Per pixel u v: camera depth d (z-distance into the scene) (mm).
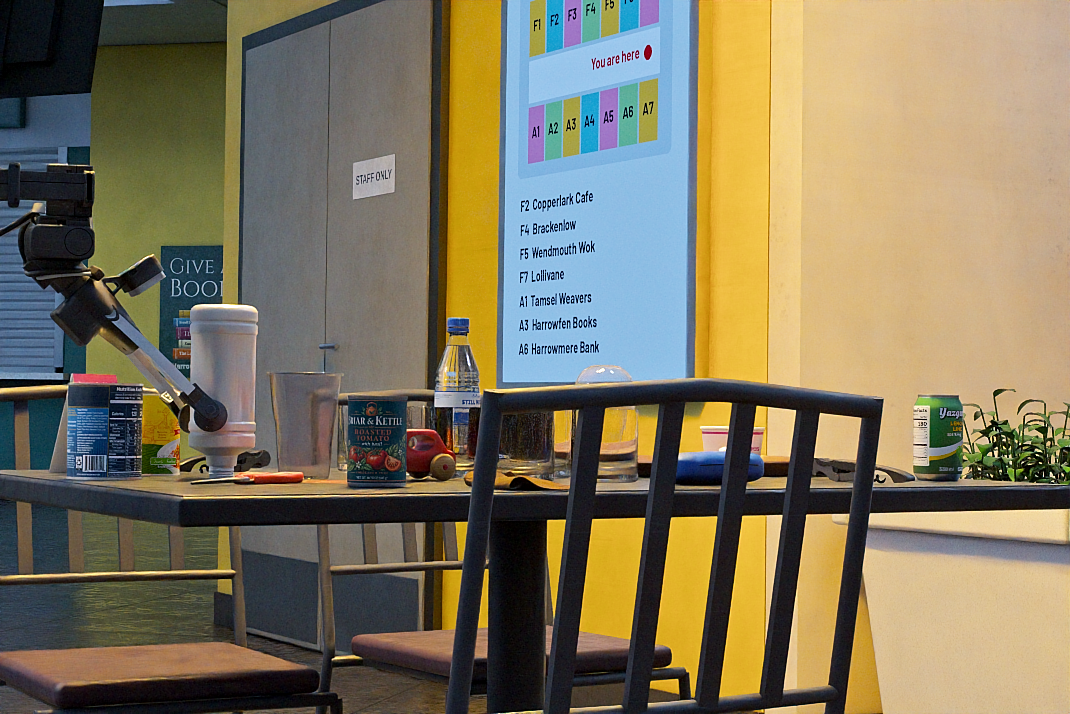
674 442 1790
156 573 3196
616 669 3157
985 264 5032
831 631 4765
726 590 1851
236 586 3242
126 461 2398
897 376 4881
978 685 4370
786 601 1899
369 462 2268
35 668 2842
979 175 5027
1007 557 4264
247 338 2464
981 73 5036
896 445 4876
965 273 4998
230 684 2815
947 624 4438
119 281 2434
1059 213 5163
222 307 2449
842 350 4796
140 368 2498
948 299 4968
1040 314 5124
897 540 4558
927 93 4945
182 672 2821
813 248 4757
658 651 3200
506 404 1705
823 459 2678
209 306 2451
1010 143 5081
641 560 1801
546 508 2238
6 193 2304
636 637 1805
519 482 2265
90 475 2384
